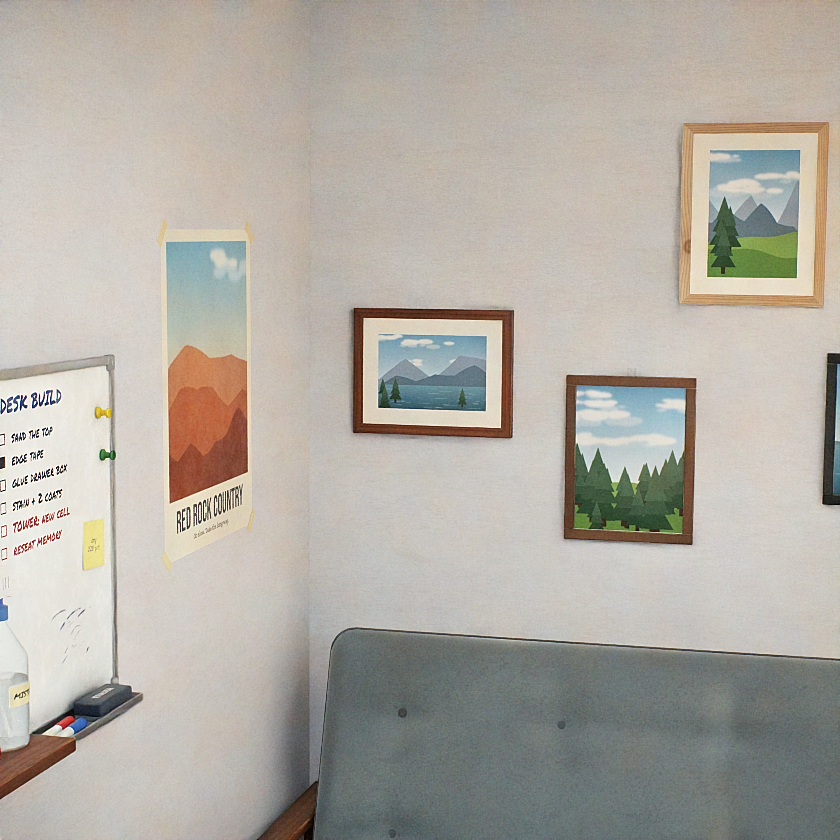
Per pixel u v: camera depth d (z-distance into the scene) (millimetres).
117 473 2701
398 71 3561
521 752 3316
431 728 3375
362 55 3578
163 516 2895
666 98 3424
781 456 3438
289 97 3480
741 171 3382
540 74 3485
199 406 3037
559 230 3508
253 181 3284
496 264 3549
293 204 3531
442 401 3591
